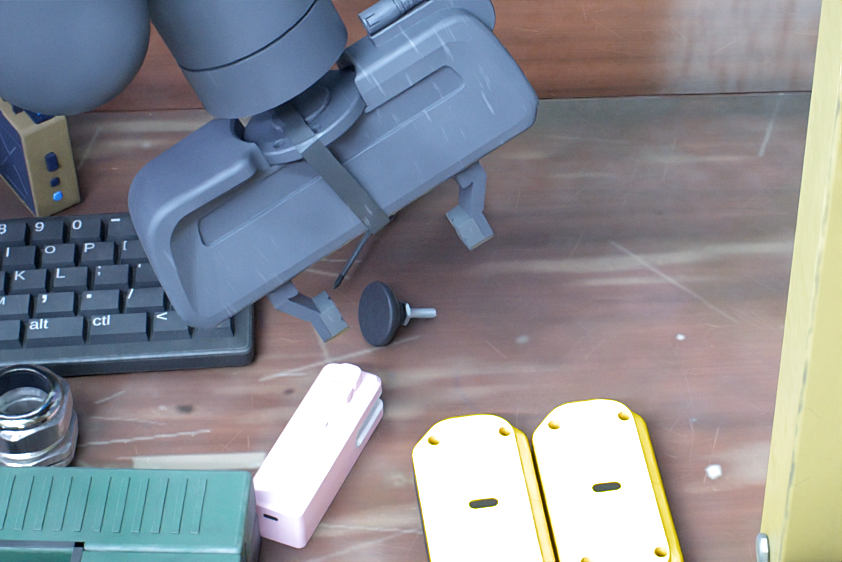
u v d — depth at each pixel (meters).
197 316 1.041
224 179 1.009
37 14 0.875
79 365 1.263
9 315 1.277
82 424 1.247
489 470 1.190
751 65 1.460
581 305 1.329
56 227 1.330
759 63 1.459
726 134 1.446
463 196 1.098
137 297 1.290
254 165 1.016
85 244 1.319
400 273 1.343
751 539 1.204
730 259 1.362
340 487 1.221
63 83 0.893
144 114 1.442
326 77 1.057
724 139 1.443
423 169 1.059
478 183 1.083
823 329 0.562
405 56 1.032
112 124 1.434
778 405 0.617
